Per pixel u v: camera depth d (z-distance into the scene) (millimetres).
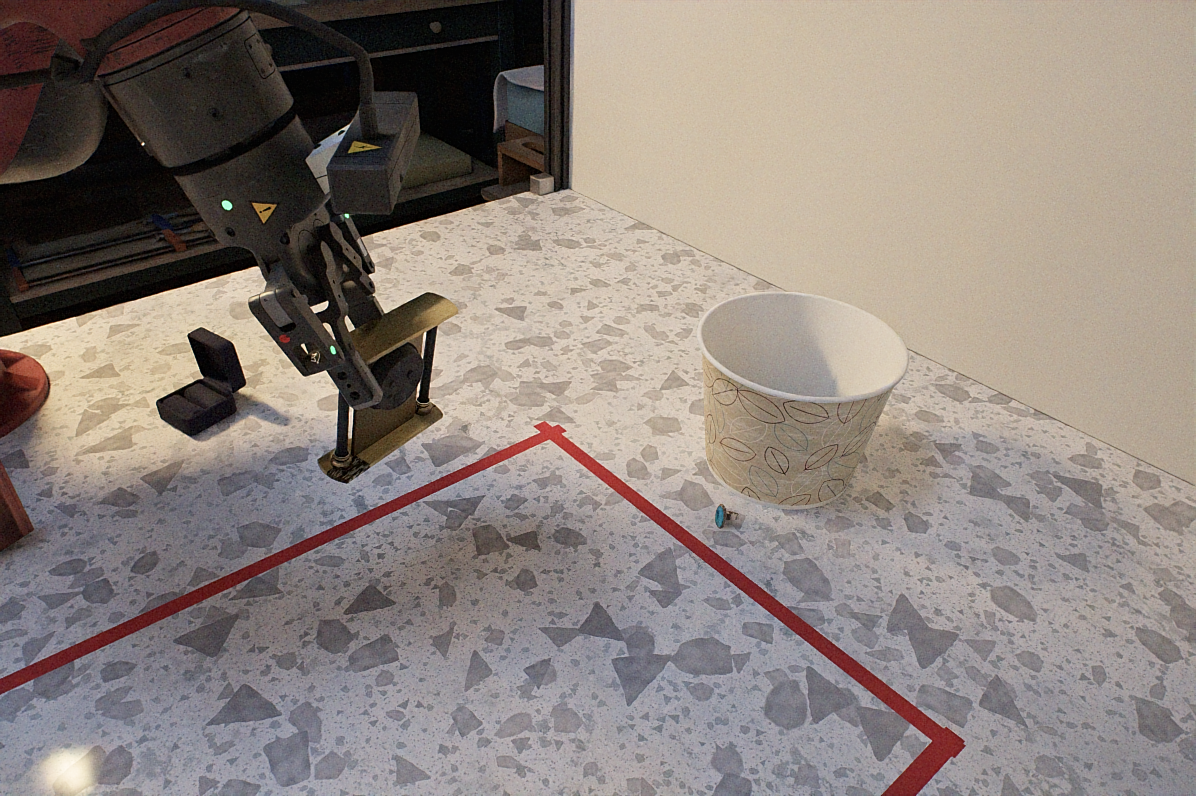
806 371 841
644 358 964
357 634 632
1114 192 766
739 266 1160
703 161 1141
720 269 1159
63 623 632
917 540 732
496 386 909
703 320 762
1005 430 869
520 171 2215
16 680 590
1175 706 599
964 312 925
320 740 560
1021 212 838
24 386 857
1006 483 799
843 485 766
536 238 1226
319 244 487
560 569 693
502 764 549
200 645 620
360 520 733
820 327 817
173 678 596
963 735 576
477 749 558
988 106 825
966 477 805
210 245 2507
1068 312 837
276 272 466
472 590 671
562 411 875
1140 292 780
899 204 939
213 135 423
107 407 858
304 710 578
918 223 929
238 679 597
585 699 592
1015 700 600
